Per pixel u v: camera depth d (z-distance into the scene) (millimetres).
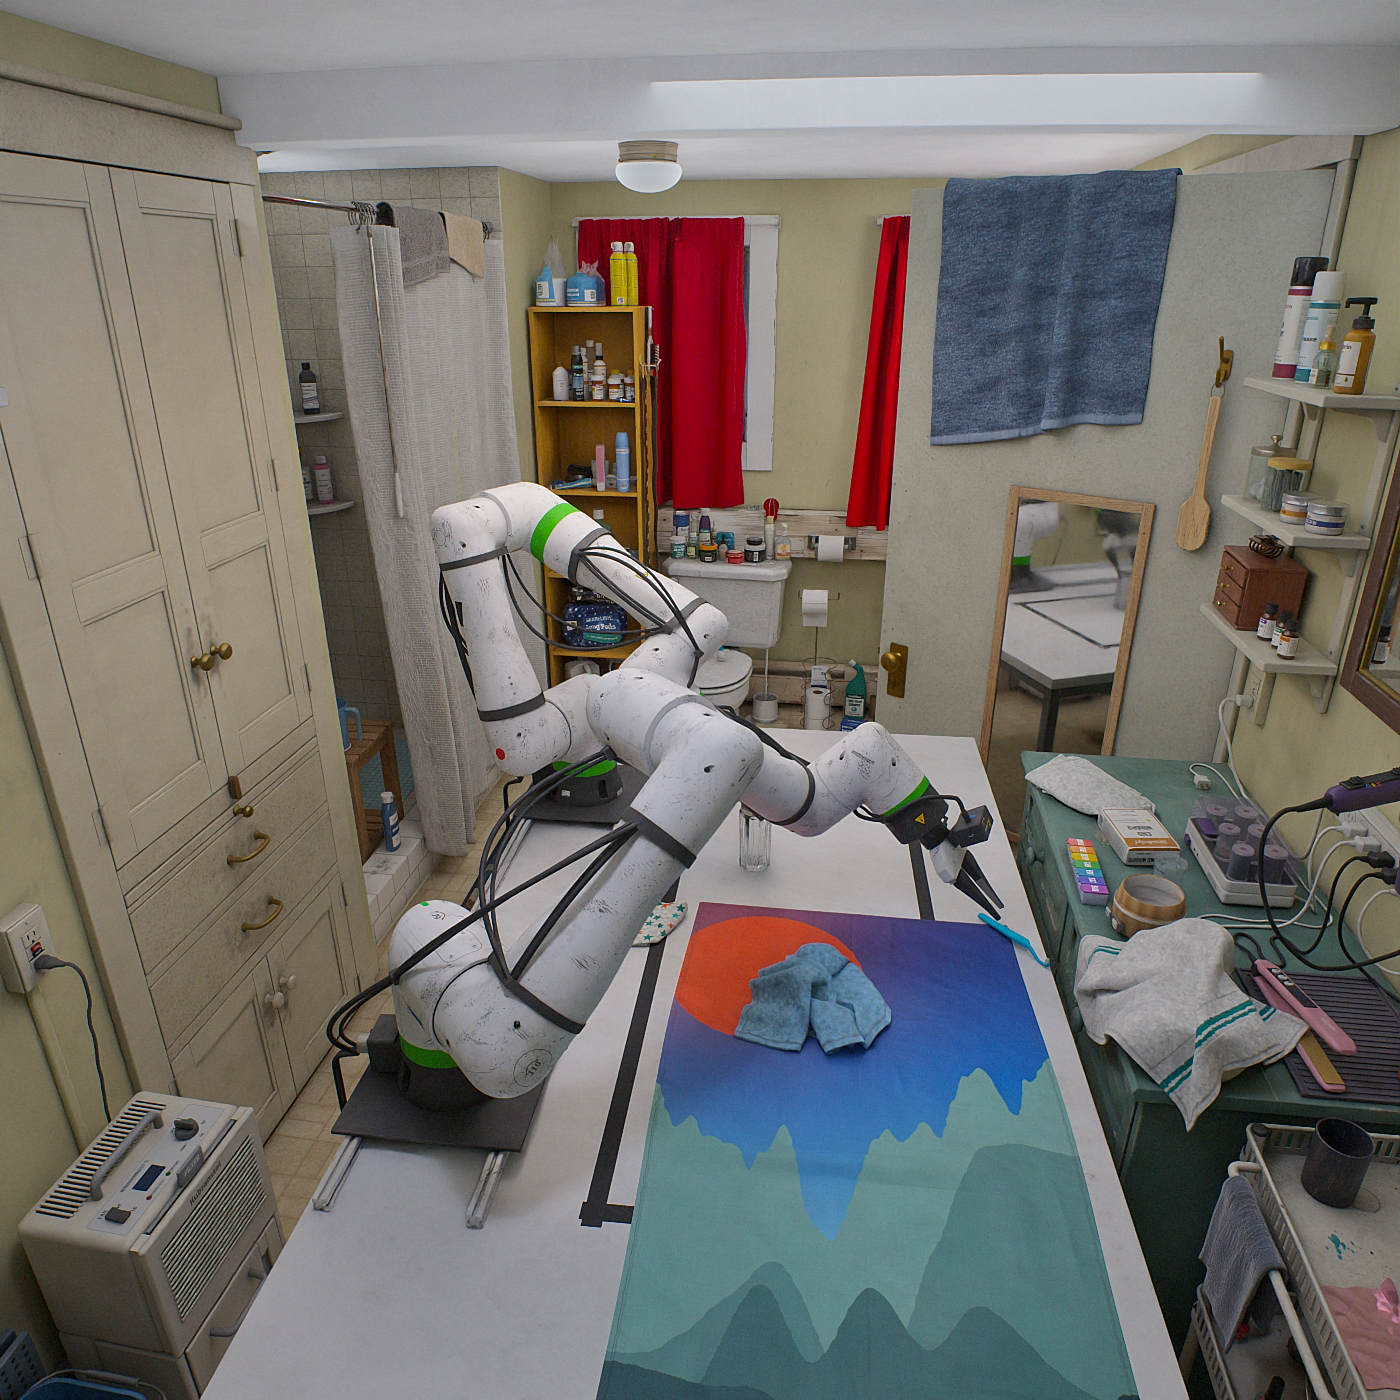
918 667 2759
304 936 2358
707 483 4199
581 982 1116
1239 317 2009
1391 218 1640
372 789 3731
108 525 1654
